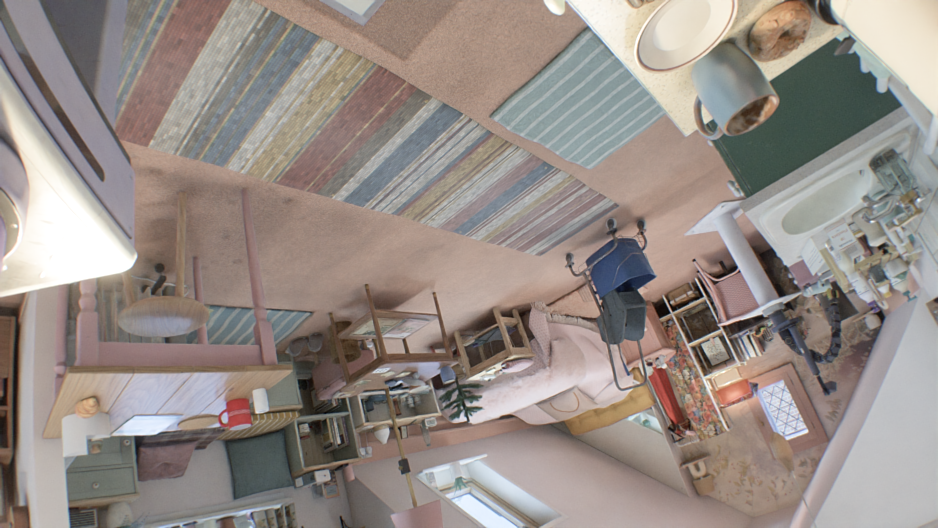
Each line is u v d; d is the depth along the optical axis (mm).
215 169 1718
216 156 1659
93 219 436
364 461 4053
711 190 3277
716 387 5317
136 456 2872
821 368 4744
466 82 1733
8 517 1850
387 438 4422
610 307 3241
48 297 1678
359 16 1365
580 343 4690
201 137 1562
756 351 5174
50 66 363
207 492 3090
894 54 464
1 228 329
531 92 1867
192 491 3023
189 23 1205
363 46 1465
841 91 1125
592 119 2147
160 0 1121
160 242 1971
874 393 2331
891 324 3215
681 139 2547
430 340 4333
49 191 383
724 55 572
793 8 535
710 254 4657
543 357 4103
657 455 5397
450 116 1858
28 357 1649
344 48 1450
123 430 1597
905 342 2107
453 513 3669
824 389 3114
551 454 5346
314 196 2040
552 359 4080
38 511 1348
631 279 3403
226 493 3179
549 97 1931
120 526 2413
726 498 5160
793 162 1187
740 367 5260
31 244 429
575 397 5035
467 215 2563
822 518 2230
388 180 2093
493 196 2475
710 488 5092
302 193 1998
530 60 1730
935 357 2014
